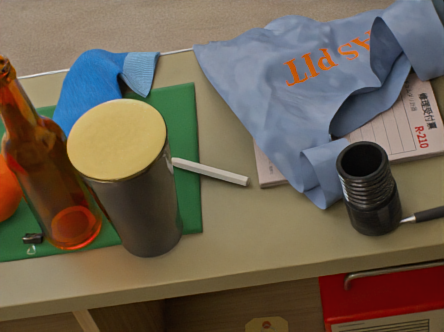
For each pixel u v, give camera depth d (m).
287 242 0.937
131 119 0.853
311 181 0.953
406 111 0.997
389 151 0.970
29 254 0.977
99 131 0.851
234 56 1.053
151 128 0.845
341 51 1.053
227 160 1.008
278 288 1.391
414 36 0.977
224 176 0.985
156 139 0.837
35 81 1.123
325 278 1.228
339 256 0.918
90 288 0.943
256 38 1.064
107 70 1.075
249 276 0.931
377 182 0.864
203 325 1.376
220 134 1.030
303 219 0.949
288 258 0.926
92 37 2.490
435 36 0.974
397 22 0.979
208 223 0.965
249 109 0.996
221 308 1.388
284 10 2.431
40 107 1.095
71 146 0.847
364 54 1.046
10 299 0.951
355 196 0.882
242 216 0.963
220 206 0.975
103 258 0.961
